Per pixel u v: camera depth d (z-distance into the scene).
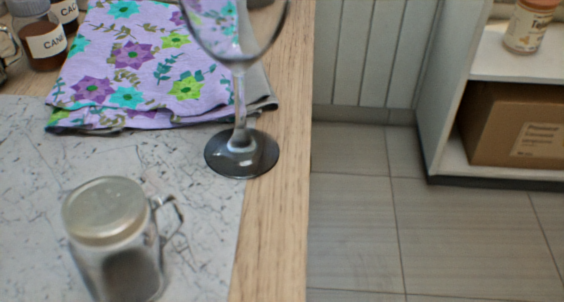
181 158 0.463
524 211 1.611
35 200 0.421
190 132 0.489
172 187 0.436
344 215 1.579
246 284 0.370
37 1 0.508
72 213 0.299
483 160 1.594
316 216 1.574
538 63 1.385
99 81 0.516
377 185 1.677
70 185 0.435
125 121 0.486
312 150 1.794
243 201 0.428
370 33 1.642
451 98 1.408
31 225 0.402
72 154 0.463
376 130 1.882
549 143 1.528
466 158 1.638
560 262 1.472
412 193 1.656
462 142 1.690
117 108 0.498
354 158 1.769
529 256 1.484
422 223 1.565
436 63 1.589
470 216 1.590
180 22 0.604
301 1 0.697
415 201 1.631
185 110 0.494
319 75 1.766
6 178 0.439
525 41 1.384
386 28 1.625
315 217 1.571
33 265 0.375
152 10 0.606
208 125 0.497
